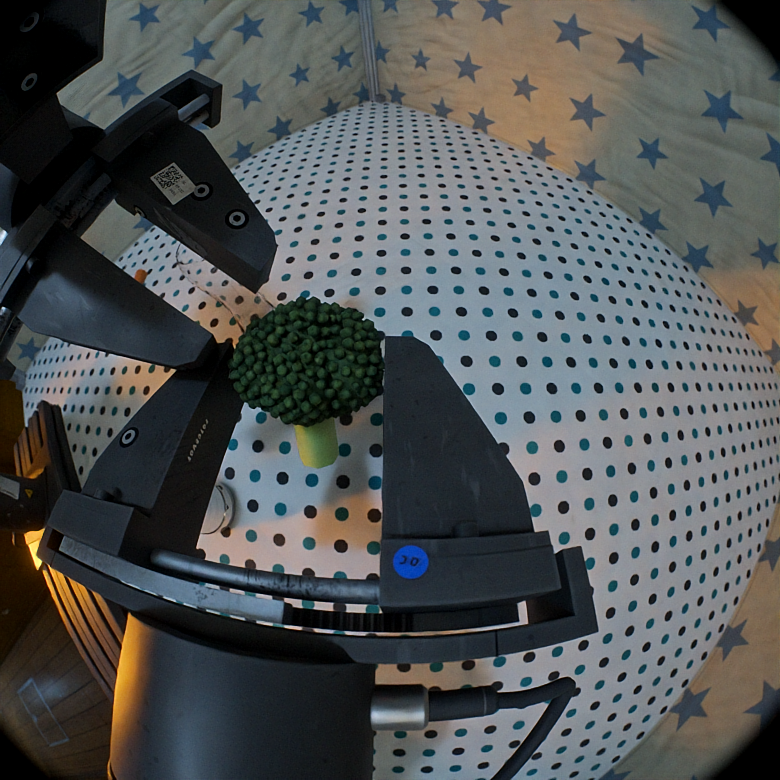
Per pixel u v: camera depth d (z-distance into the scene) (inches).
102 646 6.95
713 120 5.60
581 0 5.30
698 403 9.97
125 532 2.03
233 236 3.45
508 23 9.14
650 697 5.64
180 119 3.17
